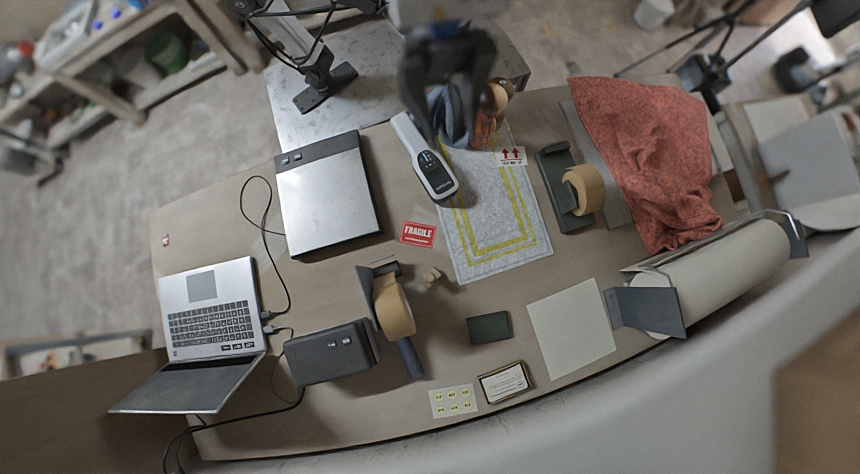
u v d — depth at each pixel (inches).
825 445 3.18
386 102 31.24
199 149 64.78
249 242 26.47
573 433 4.51
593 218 26.39
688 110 26.87
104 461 14.58
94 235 61.08
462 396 24.90
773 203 34.79
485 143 26.70
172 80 63.68
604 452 4.45
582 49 70.17
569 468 4.41
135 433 18.55
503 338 25.28
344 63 31.53
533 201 27.30
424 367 25.25
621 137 27.53
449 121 25.97
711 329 24.62
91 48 37.96
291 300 25.82
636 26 72.49
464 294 26.17
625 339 25.73
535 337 25.72
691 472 4.34
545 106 28.80
